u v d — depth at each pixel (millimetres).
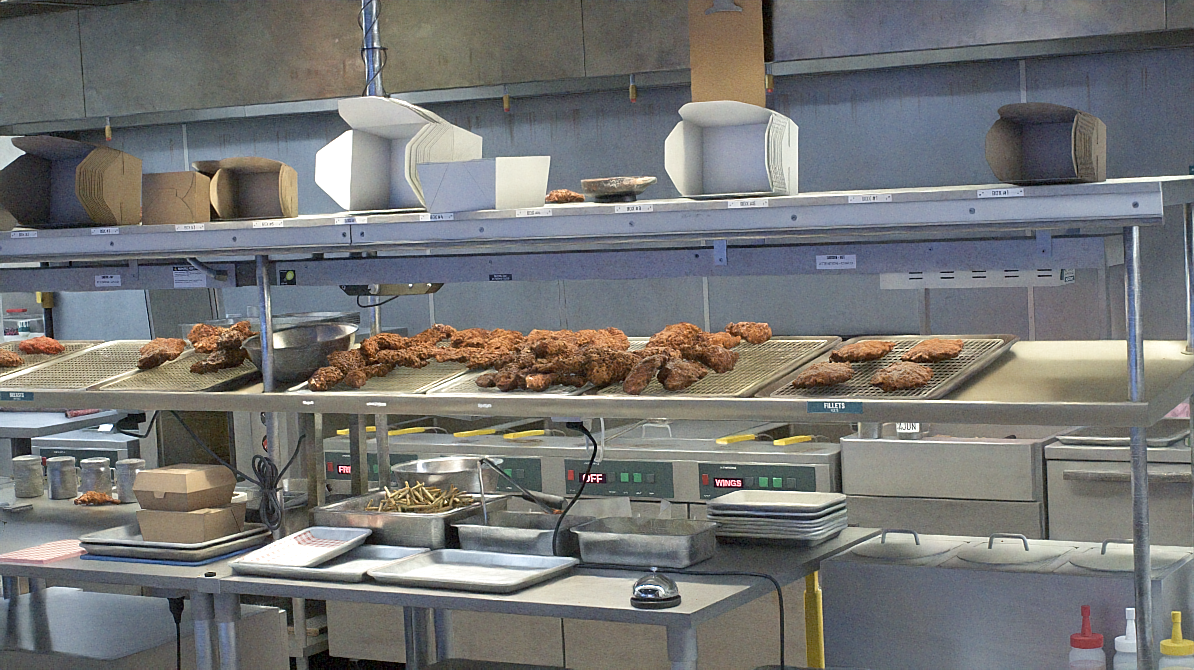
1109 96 6222
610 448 6251
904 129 6567
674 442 6314
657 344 3857
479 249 7441
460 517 3990
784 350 3908
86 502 4859
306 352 4122
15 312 15458
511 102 7314
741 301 6920
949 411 3282
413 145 3816
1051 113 3255
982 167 6446
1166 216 6167
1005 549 3663
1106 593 3446
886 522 5841
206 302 7705
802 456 5919
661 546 3711
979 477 5682
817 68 6527
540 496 4216
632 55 5911
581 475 6302
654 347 3815
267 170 4131
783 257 3627
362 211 3960
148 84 6858
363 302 7730
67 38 7025
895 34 5497
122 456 7209
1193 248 3487
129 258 4152
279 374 4158
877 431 5852
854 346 3631
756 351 3849
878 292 6664
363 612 6794
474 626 6570
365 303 7726
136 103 6893
